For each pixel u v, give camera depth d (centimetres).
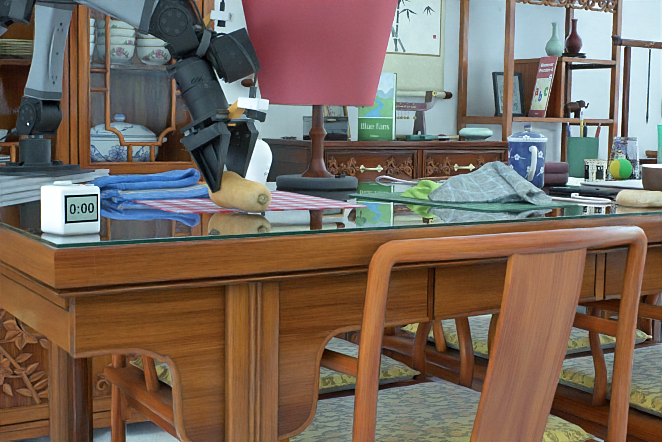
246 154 157.8
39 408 283.0
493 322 218.3
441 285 146.2
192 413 126.3
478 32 407.7
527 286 138.8
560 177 229.1
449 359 230.1
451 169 355.1
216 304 126.8
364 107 347.6
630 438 185.5
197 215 152.0
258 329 128.5
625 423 163.1
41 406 283.1
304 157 328.3
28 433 282.3
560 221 152.8
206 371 126.9
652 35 464.1
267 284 128.9
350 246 132.1
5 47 278.4
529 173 210.1
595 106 447.9
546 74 392.5
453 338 235.9
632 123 462.1
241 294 127.0
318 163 206.4
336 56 192.9
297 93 195.3
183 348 124.8
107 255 114.2
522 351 142.6
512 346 141.1
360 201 182.4
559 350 147.1
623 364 161.4
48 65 200.6
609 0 402.8
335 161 328.6
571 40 410.6
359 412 133.4
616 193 202.4
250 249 124.1
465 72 399.6
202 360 126.4
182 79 153.9
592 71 444.9
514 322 139.6
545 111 387.8
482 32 408.8
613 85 408.6
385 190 211.3
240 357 127.7
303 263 128.4
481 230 144.0
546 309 142.4
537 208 166.2
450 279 147.0
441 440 156.8
